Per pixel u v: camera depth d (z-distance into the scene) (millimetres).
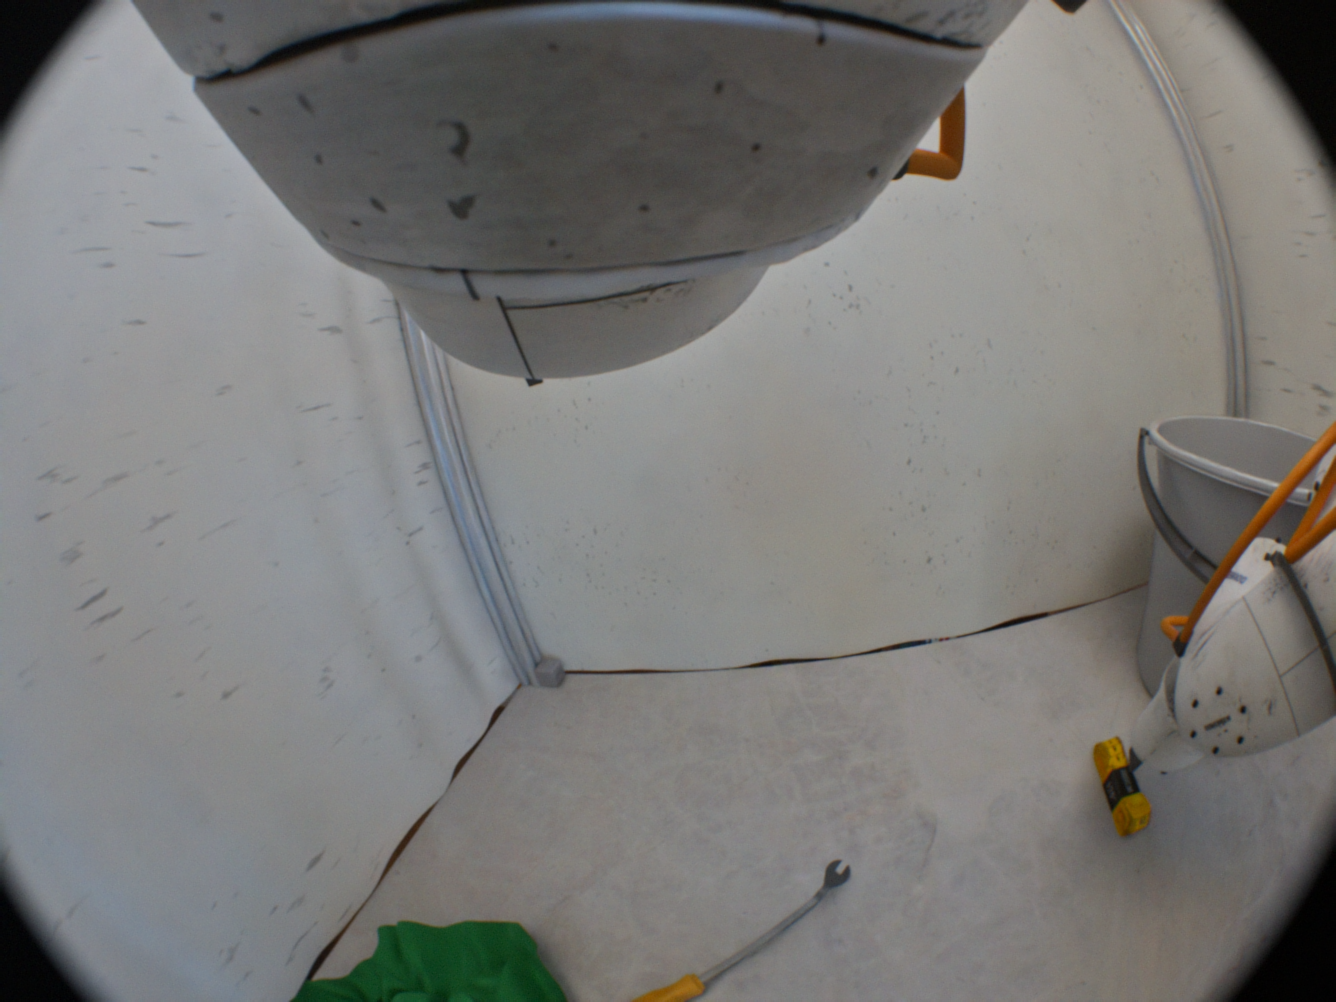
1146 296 238
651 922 217
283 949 125
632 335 65
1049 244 270
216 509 214
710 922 210
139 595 138
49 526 73
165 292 153
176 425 180
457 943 192
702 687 478
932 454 376
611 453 448
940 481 381
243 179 191
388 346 404
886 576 428
